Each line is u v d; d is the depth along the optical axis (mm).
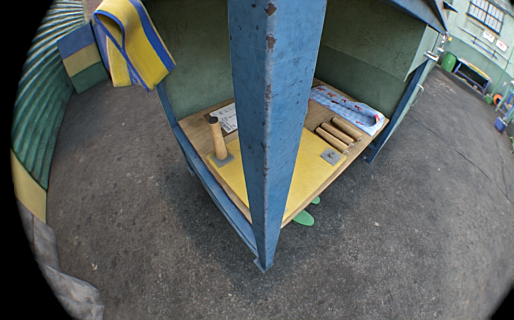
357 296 520
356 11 298
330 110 765
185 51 536
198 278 533
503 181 927
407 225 722
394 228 714
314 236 688
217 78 698
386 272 578
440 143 1182
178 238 625
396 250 641
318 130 631
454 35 2768
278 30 52
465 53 2760
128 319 346
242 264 592
